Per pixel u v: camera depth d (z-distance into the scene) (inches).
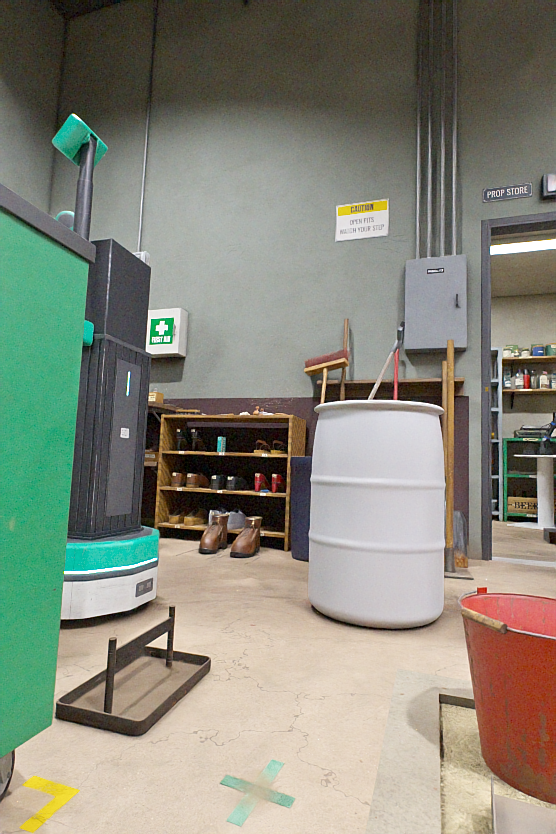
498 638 31.72
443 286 114.62
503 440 206.62
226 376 135.53
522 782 30.91
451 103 122.81
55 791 28.17
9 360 24.82
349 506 60.67
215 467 133.53
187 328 141.15
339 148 131.56
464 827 27.75
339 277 127.71
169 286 144.87
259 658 48.83
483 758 34.45
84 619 58.54
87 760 31.21
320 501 64.42
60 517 28.28
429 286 115.68
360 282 125.70
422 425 61.81
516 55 118.79
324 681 44.15
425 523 60.25
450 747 35.72
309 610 65.91
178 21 154.27
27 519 25.99
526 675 30.47
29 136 155.79
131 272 66.75
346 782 30.05
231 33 147.11
